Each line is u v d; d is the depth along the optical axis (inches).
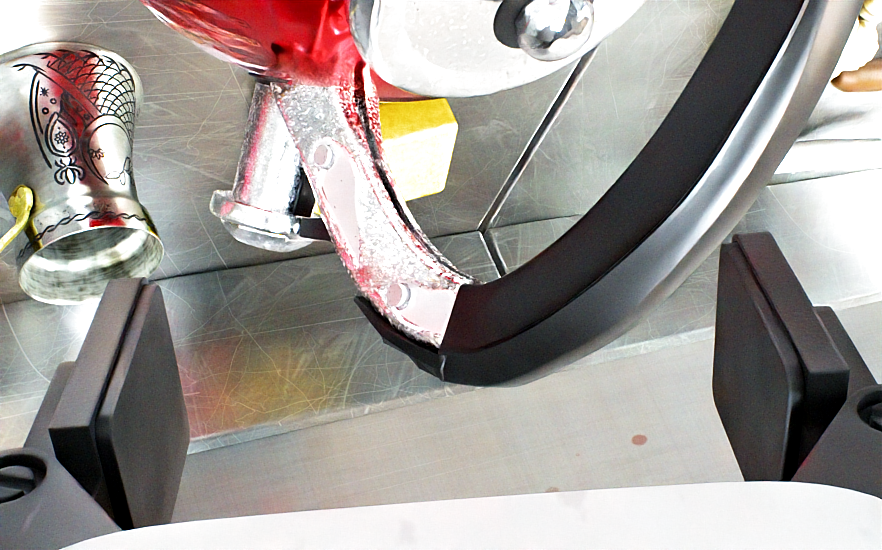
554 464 28.11
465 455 27.46
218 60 20.90
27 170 18.67
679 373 30.74
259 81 15.67
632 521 4.76
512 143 27.11
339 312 27.52
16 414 23.82
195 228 25.30
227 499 25.07
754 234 7.13
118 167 19.16
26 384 24.21
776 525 4.70
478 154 26.98
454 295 13.56
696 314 31.02
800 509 4.79
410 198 24.93
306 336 26.90
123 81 19.82
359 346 27.22
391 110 23.20
